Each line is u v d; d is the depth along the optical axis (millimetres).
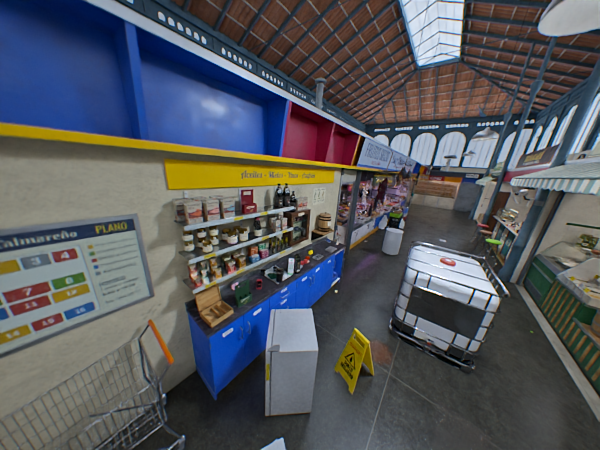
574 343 2583
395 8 9119
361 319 3011
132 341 1538
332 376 2152
